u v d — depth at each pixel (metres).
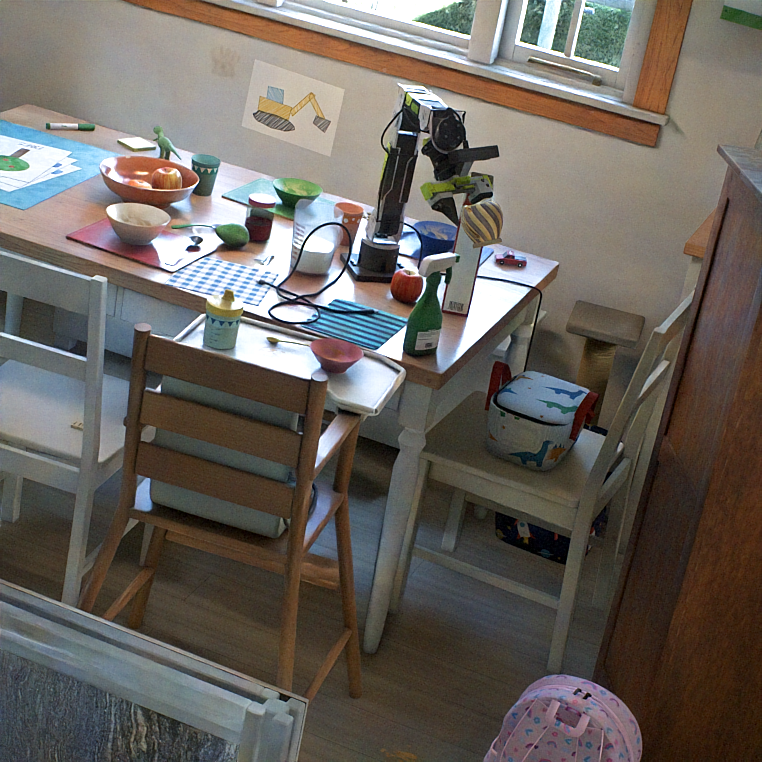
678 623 3.670
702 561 3.611
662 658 3.703
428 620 4.314
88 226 4.206
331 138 5.243
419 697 4.008
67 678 1.641
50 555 4.284
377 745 3.816
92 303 3.570
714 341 3.621
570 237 5.064
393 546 4.007
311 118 5.246
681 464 3.728
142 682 1.569
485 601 4.442
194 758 1.614
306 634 4.164
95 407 3.693
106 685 1.574
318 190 4.609
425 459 4.137
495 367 4.199
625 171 4.940
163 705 1.556
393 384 3.611
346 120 5.207
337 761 3.740
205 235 4.304
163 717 1.612
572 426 4.127
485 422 4.327
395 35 5.106
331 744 3.791
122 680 1.571
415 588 4.441
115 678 1.572
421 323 3.821
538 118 4.985
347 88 5.173
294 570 3.363
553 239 5.085
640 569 3.918
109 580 4.228
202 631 4.099
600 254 5.047
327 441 3.393
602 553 4.445
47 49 5.508
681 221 4.926
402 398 3.890
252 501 3.330
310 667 4.042
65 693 1.648
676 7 4.724
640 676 3.835
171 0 5.276
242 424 3.264
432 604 4.385
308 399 3.198
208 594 4.248
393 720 3.910
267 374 3.200
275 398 3.213
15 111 4.932
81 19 5.429
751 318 3.416
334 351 3.687
